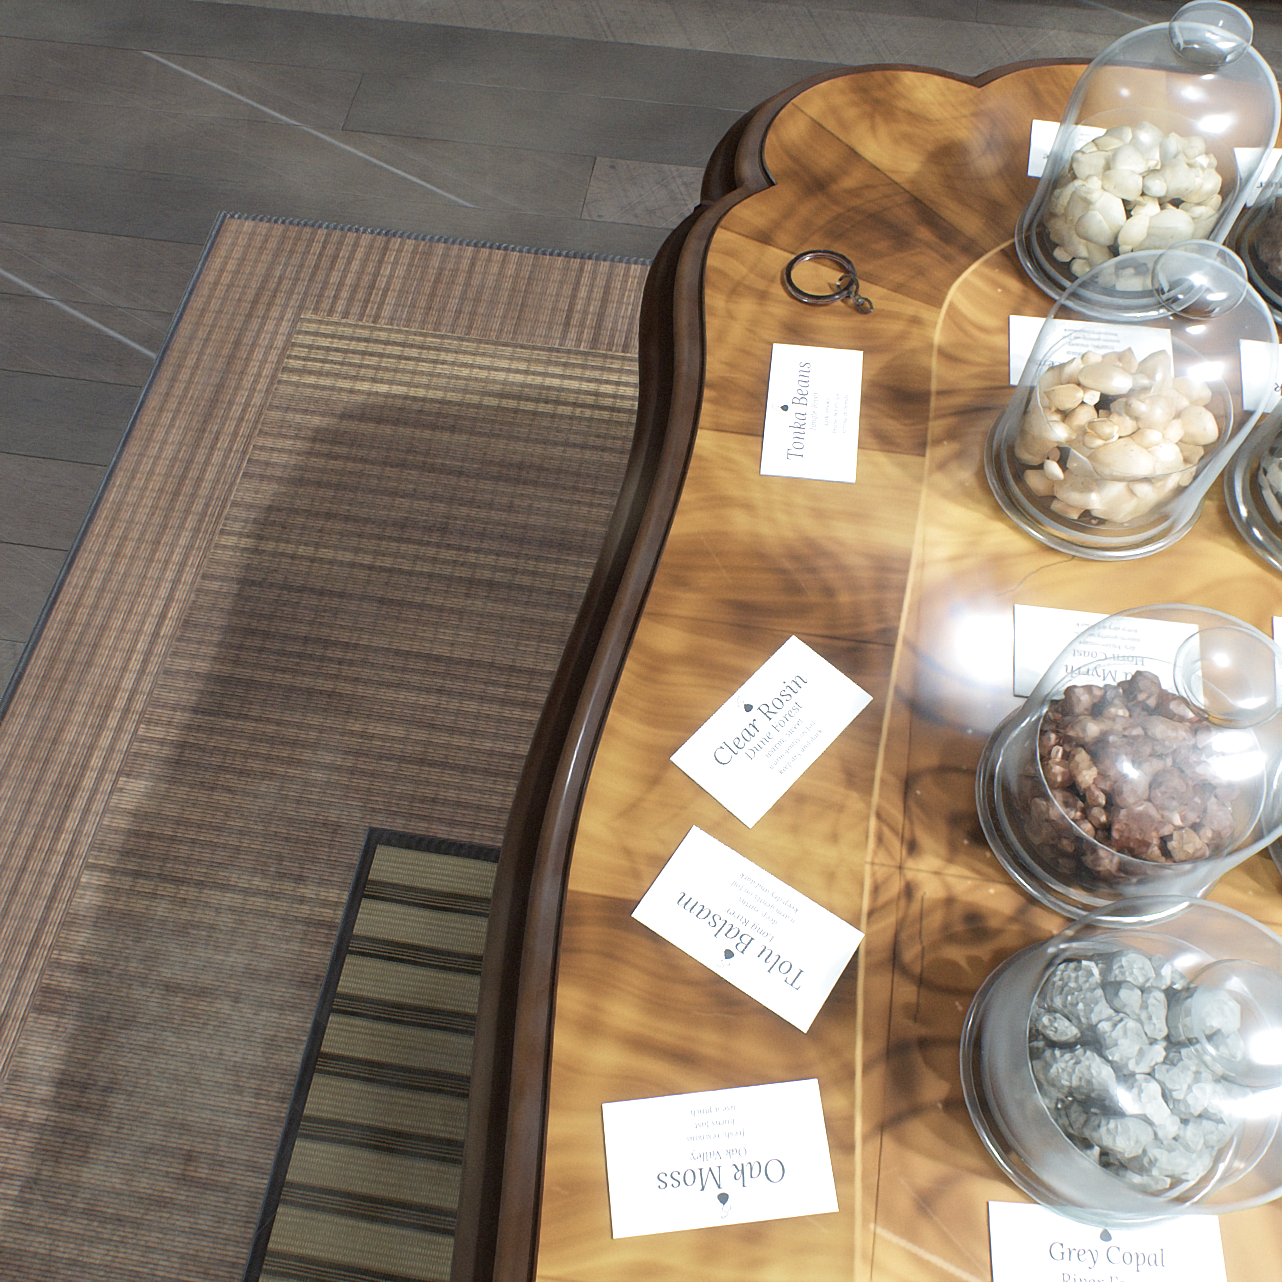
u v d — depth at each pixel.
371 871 1.225
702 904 0.438
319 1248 1.069
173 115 1.751
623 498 0.548
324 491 1.442
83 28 1.841
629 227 1.641
